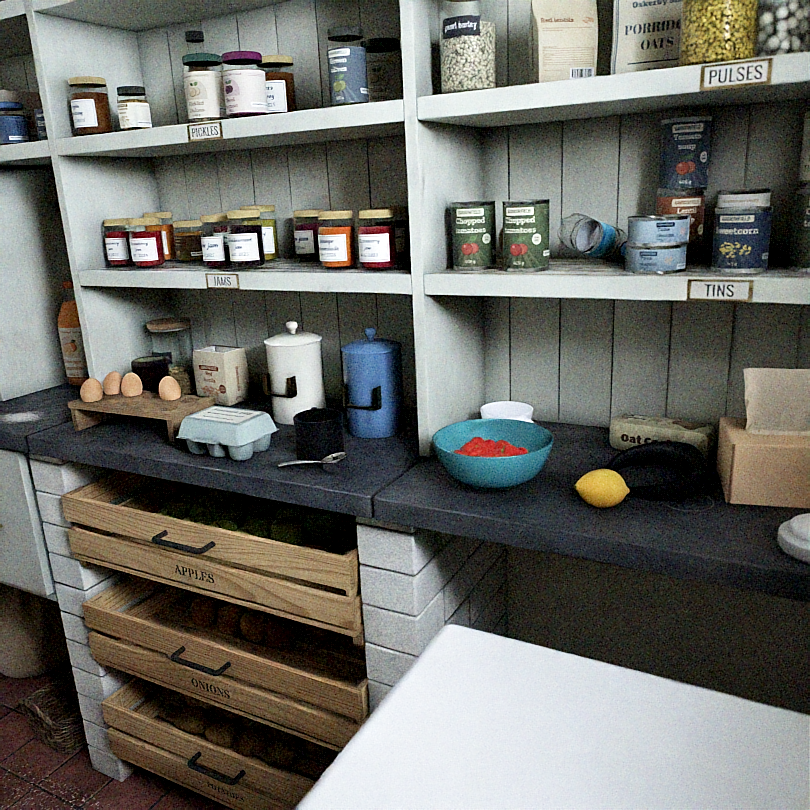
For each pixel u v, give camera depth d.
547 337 1.404
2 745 1.940
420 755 0.655
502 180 1.363
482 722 0.691
